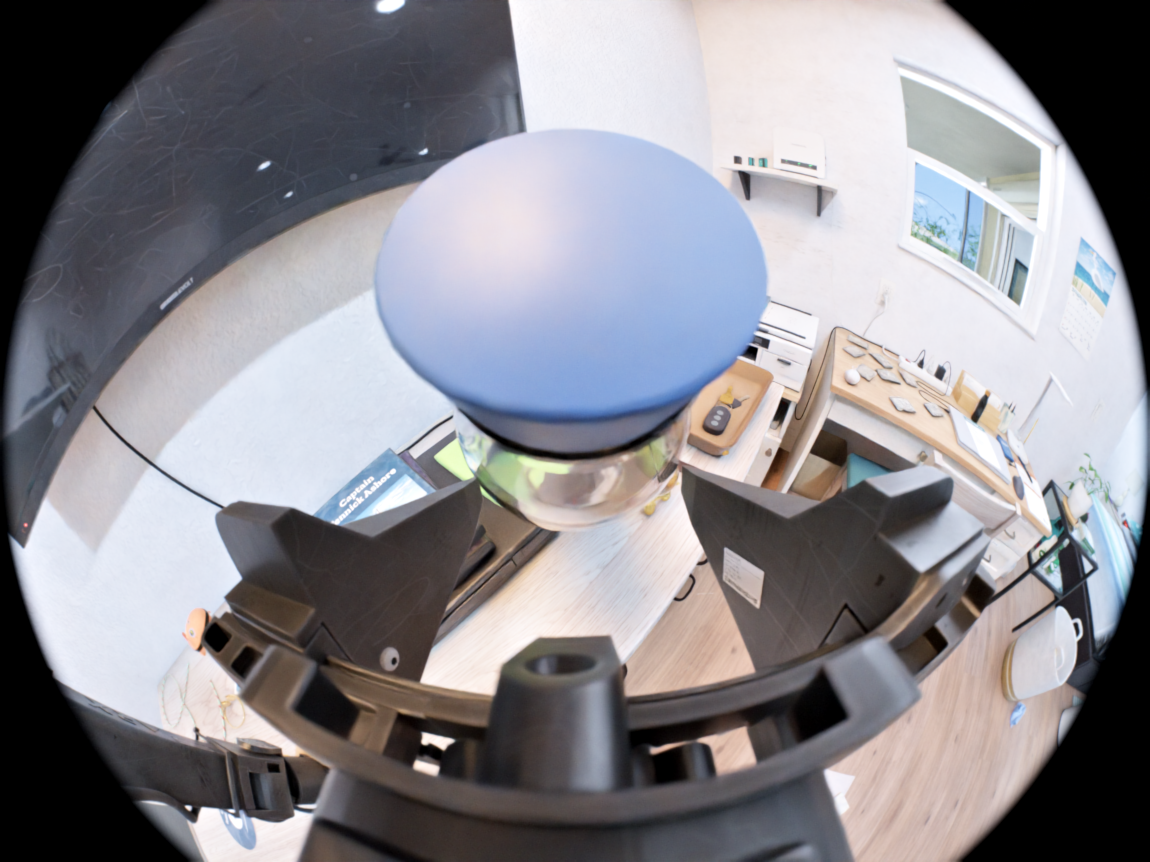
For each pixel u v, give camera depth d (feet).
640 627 0.881
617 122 1.670
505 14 0.445
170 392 0.526
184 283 0.339
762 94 1.739
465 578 0.905
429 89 0.600
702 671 2.722
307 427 1.201
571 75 1.170
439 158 0.843
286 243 0.771
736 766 1.755
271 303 0.842
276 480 1.124
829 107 1.300
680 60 1.567
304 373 1.102
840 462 3.718
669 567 1.021
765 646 0.184
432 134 0.755
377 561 0.186
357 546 0.169
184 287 0.345
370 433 1.509
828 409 2.515
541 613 0.948
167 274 0.260
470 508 0.330
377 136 0.614
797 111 1.643
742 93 1.889
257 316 0.810
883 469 2.611
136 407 0.357
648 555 1.066
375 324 1.300
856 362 2.500
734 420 1.501
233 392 0.824
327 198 0.633
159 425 0.496
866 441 3.652
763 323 3.018
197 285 0.389
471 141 0.883
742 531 0.229
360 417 1.428
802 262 3.069
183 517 0.656
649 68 1.461
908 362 2.305
